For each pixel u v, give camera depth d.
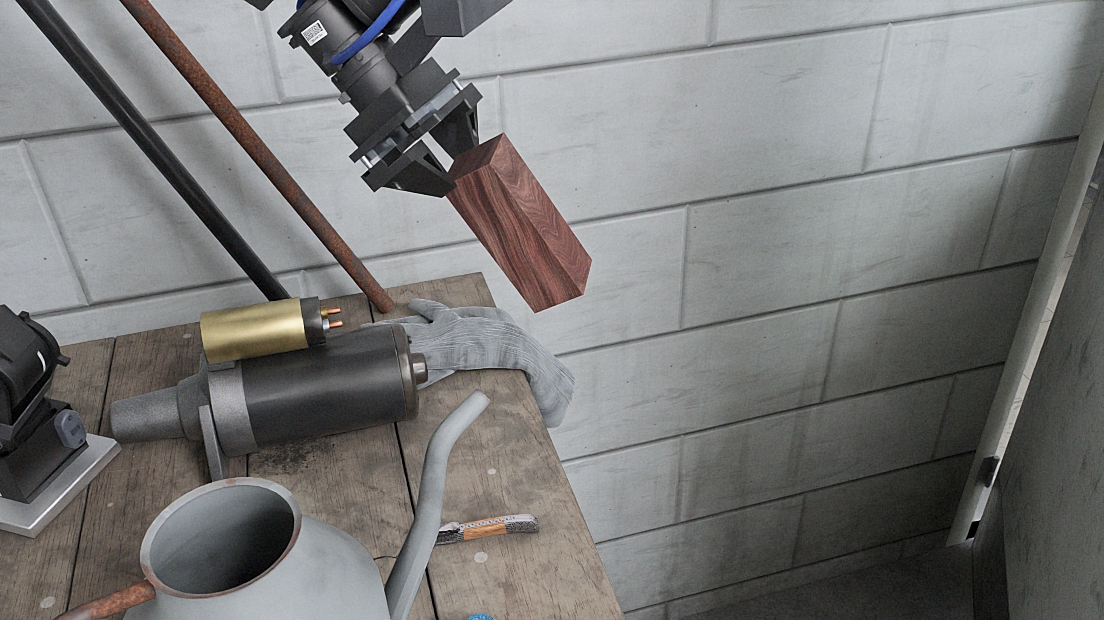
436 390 1.154
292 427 1.024
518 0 1.188
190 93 1.140
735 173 1.433
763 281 1.575
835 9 1.321
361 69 0.683
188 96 1.142
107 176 1.169
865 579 2.144
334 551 0.676
